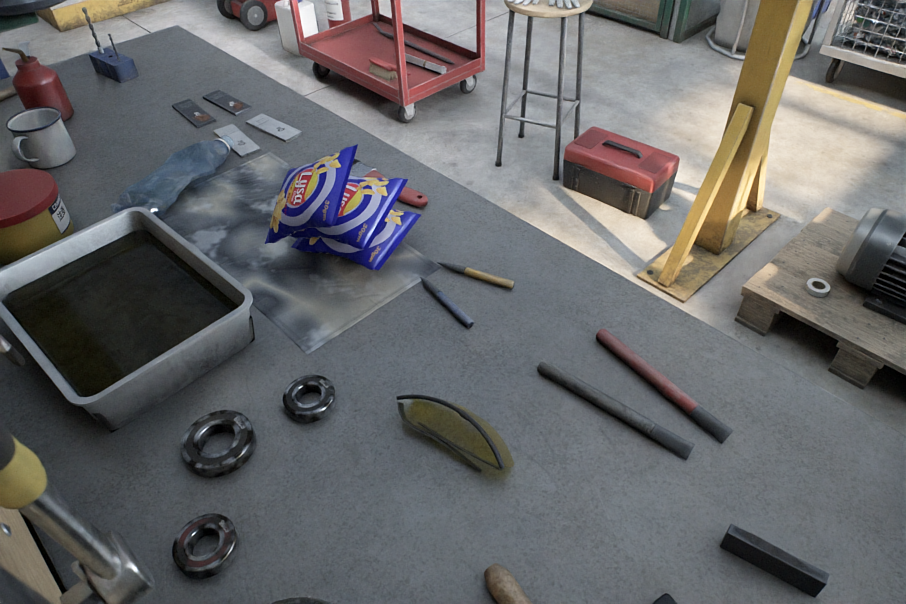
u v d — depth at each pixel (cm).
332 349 86.0
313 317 90.3
